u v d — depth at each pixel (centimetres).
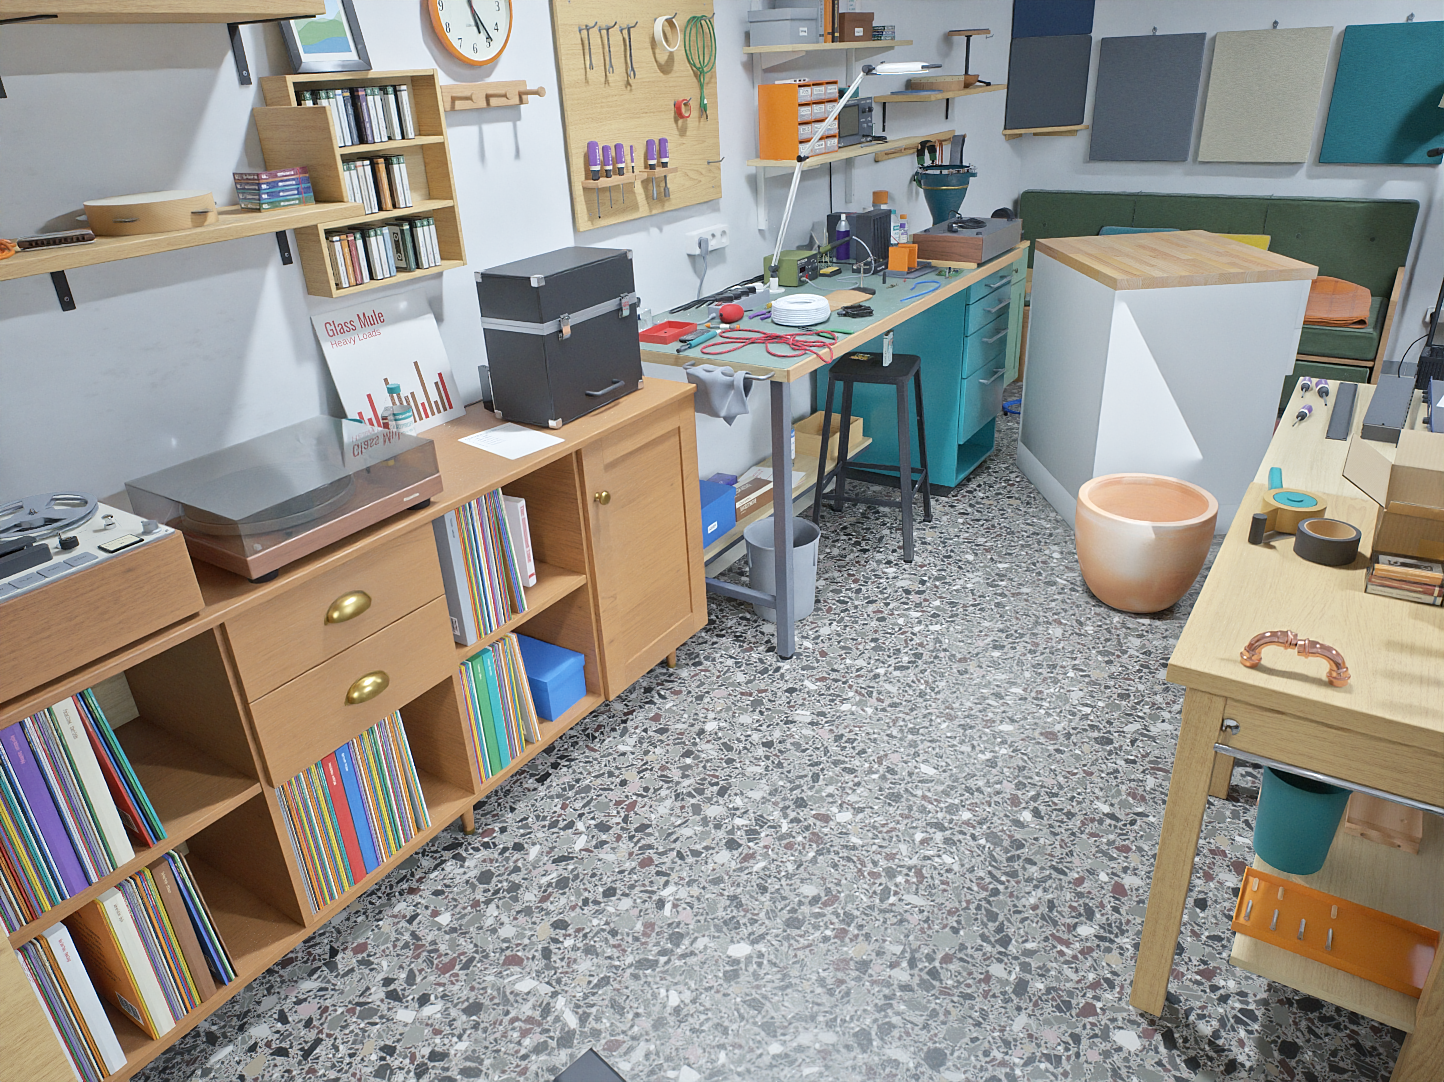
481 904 214.8
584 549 240.4
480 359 257.4
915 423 388.6
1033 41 518.9
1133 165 537.9
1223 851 218.9
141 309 185.1
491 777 231.2
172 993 172.7
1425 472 188.1
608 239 289.2
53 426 176.7
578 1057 180.7
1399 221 472.1
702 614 289.3
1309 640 144.5
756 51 316.9
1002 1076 173.7
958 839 225.8
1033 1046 178.6
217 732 179.3
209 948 176.6
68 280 173.9
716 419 357.0
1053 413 376.2
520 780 251.4
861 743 258.6
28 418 173.1
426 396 237.3
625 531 251.0
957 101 477.3
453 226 232.7
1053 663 287.7
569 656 254.0
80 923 168.7
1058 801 235.6
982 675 283.9
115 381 183.8
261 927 193.5
